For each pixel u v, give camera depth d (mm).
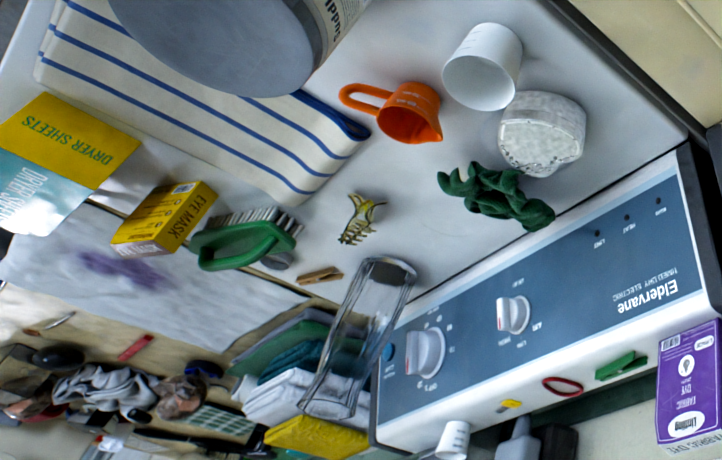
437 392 807
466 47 514
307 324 941
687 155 648
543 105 591
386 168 699
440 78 600
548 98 602
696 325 603
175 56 418
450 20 550
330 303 958
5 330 1040
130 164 700
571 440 798
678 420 548
